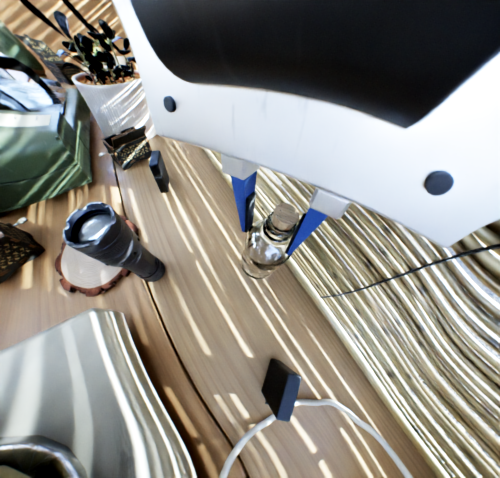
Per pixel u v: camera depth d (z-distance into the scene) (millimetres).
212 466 100
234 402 132
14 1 384
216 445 108
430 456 119
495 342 58
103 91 185
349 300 146
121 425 71
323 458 113
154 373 131
